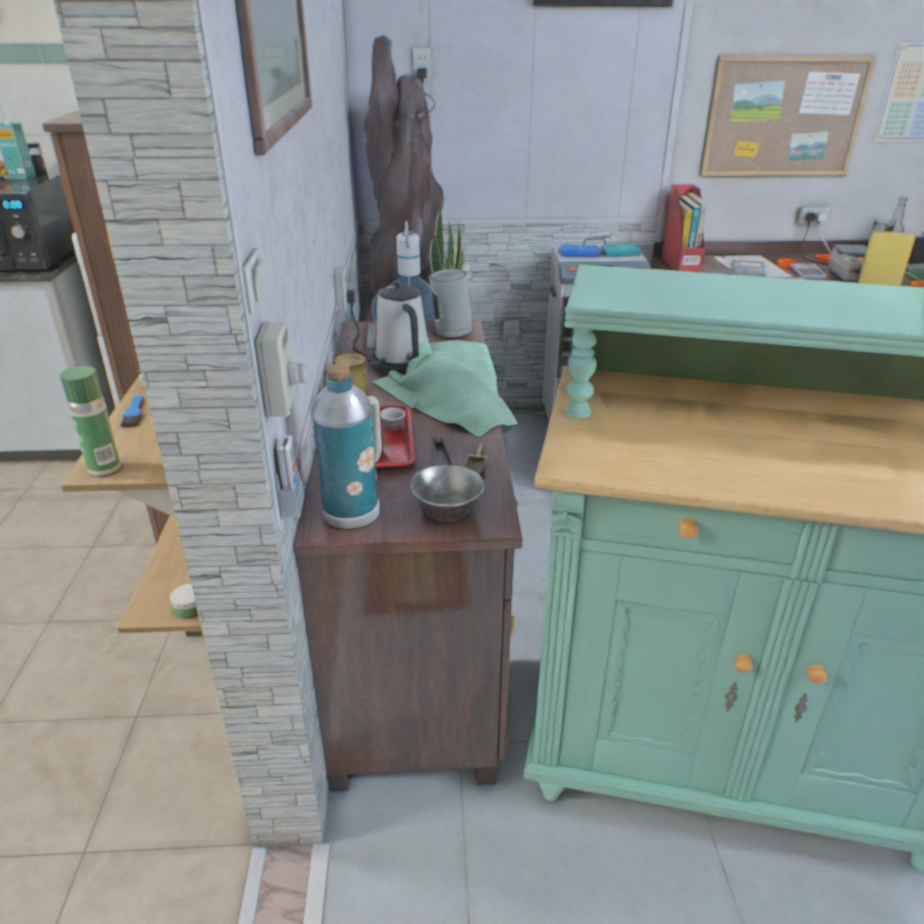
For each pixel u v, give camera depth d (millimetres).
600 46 2970
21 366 3033
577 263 3094
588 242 3364
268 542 1365
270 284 1384
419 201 3026
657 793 1778
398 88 2831
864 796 1677
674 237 3200
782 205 3339
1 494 3105
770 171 3246
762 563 1426
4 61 2893
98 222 1755
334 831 1867
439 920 1690
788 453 1469
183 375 1190
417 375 2068
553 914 1702
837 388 1690
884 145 3232
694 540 1431
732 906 1719
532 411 3745
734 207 3332
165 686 2253
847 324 1389
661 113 3108
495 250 3359
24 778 1988
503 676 1778
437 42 2932
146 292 1119
